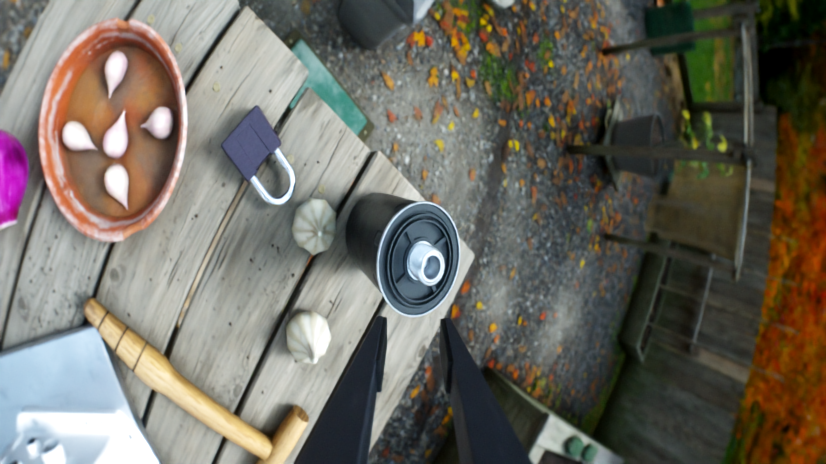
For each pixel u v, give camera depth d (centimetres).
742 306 202.4
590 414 265.8
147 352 21.0
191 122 23.2
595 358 246.8
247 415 28.9
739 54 1001.2
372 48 107.5
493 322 163.1
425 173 129.4
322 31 100.2
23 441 12.0
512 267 165.7
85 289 18.5
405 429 143.2
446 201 137.2
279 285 29.6
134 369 19.7
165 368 22.1
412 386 141.9
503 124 148.3
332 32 102.2
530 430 126.2
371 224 25.0
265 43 25.7
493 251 156.4
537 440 120.3
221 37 24.6
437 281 22.7
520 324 175.9
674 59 293.4
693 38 127.9
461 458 8.2
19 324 13.8
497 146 148.5
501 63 143.7
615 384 289.0
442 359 12.7
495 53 140.3
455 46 128.5
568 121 176.8
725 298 222.4
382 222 23.4
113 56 16.6
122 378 20.9
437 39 123.9
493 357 168.7
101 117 17.7
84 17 15.2
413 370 39.6
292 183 27.6
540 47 157.3
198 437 25.9
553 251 184.5
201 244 25.1
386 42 113.4
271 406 30.3
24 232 14.1
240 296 27.6
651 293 258.6
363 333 36.5
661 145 166.3
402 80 119.0
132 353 19.7
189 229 24.3
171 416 24.2
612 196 221.9
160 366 21.6
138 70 19.1
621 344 273.6
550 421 123.1
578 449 138.5
